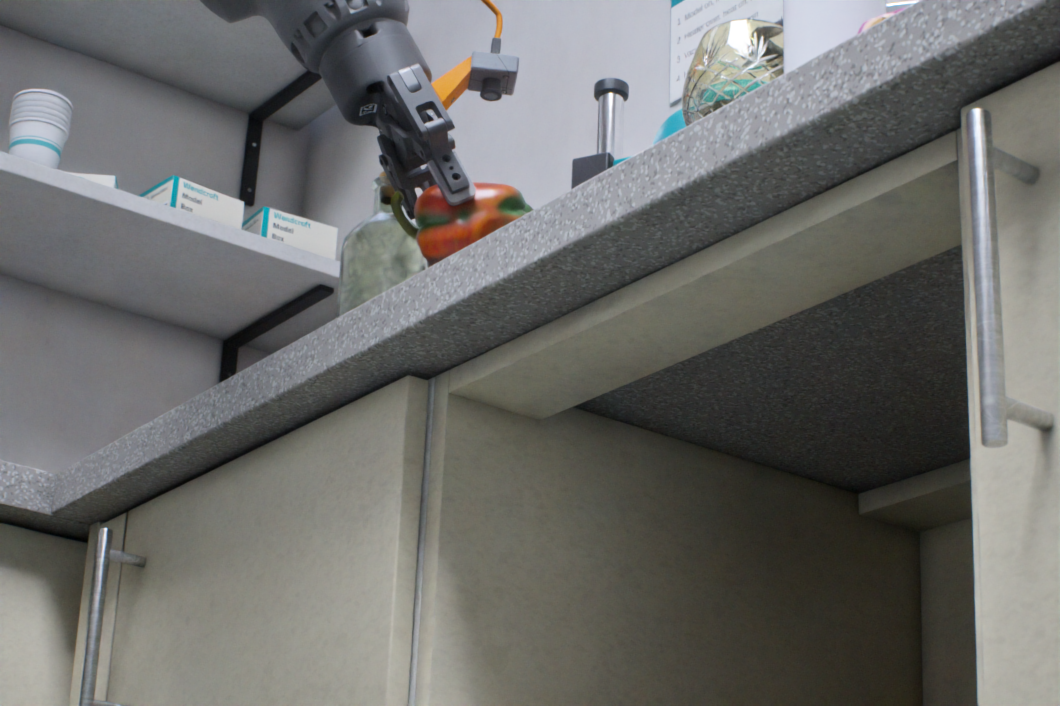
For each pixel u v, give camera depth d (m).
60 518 1.794
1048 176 0.962
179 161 2.698
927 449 1.523
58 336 2.516
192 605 1.596
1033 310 0.949
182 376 2.610
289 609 1.465
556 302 1.294
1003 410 0.897
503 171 2.385
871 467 1.567
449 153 1.452
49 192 2.266
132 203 2.308
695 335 1.286
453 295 1.310
